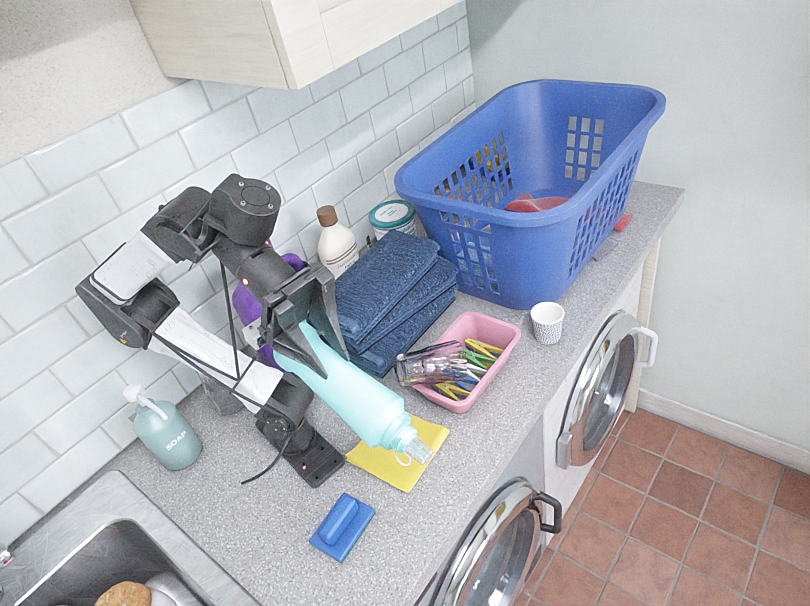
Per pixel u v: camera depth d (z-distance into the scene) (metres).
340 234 1.124
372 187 1.352
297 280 0.608
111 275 0.743
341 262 1.141
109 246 0.891
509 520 1.086
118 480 0.972
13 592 0.845
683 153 1.323
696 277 1.509
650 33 1.206
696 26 1.145
